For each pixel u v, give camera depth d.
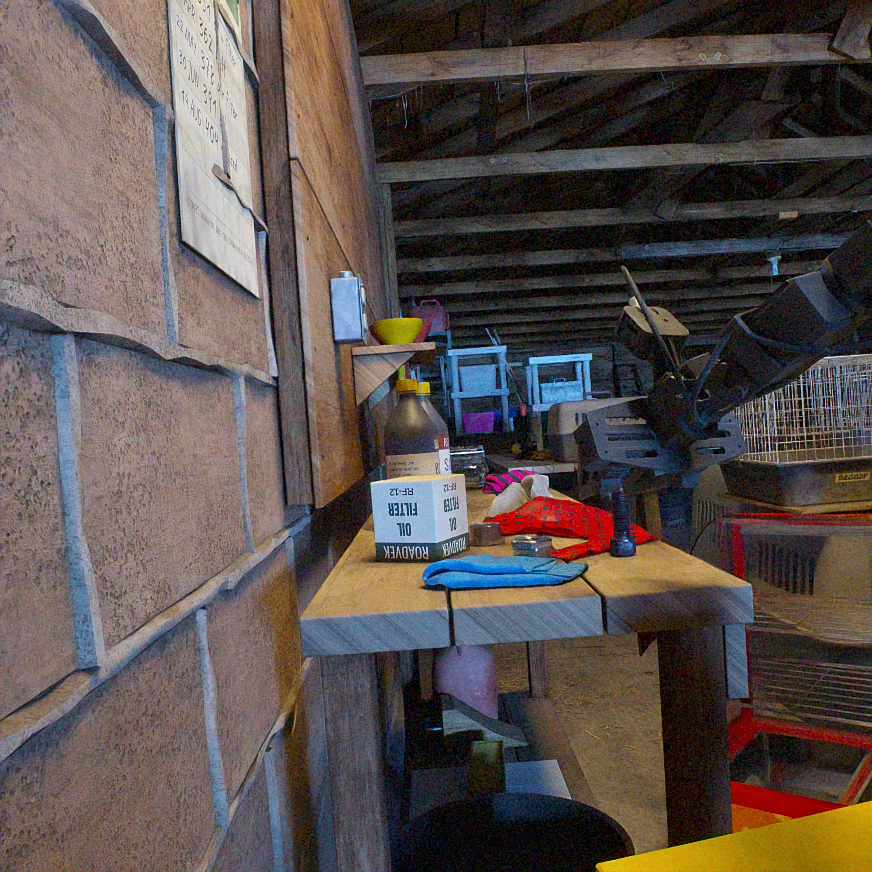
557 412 3.788
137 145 0.583
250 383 0.913
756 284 9.091
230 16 0.913
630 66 3.008
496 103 3.585
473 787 1.398
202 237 0.732
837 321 0.463
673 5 4.252
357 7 2.978
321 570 1.364
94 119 0.504
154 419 0.581
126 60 0.544
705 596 0.677
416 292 7.889
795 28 4.290
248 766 0.768
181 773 0.578
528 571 0.764
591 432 0.620
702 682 0.718
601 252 6.670
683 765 0.720
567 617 0.678
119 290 0.529
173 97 0.672
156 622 0.538
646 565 0.798
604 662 3.197
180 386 0.650
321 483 1.044
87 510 0.454
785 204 5.440
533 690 1.984
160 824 0.527
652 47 3.007
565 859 1.221
